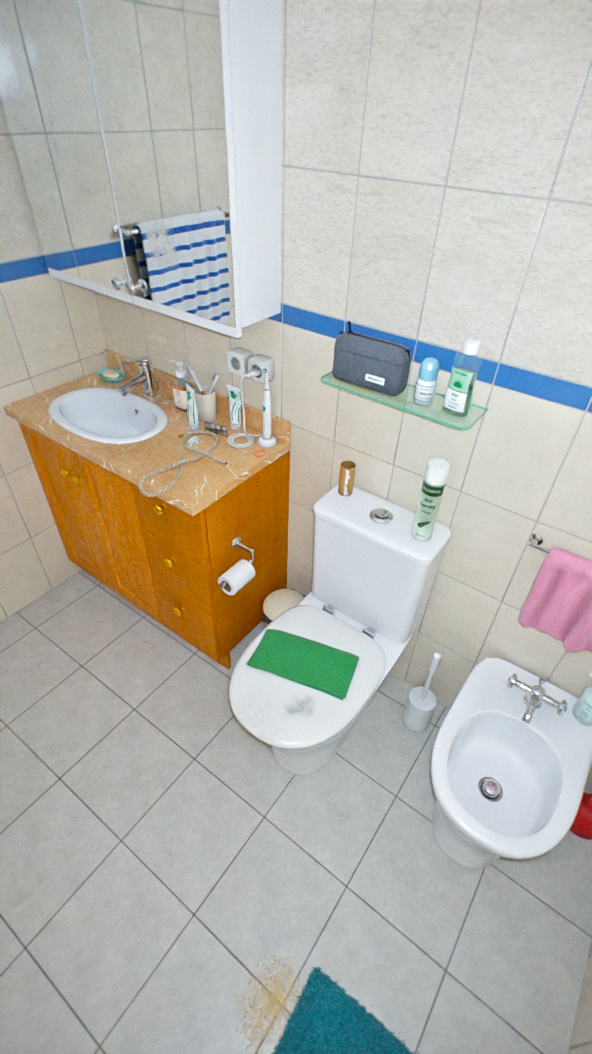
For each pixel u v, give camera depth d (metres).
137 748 1.734
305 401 1.531
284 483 1.736
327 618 1.601
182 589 1.734
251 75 1.042
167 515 1.531
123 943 1.349
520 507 1.294
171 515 1.516
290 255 1.310
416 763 1.730
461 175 1.004
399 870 1.493
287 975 1.312
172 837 1.536
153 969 1.312
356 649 1.515
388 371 1.189
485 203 1.004
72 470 1.754
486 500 1.341
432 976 1.322
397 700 1.906
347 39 1.002
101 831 1.542
